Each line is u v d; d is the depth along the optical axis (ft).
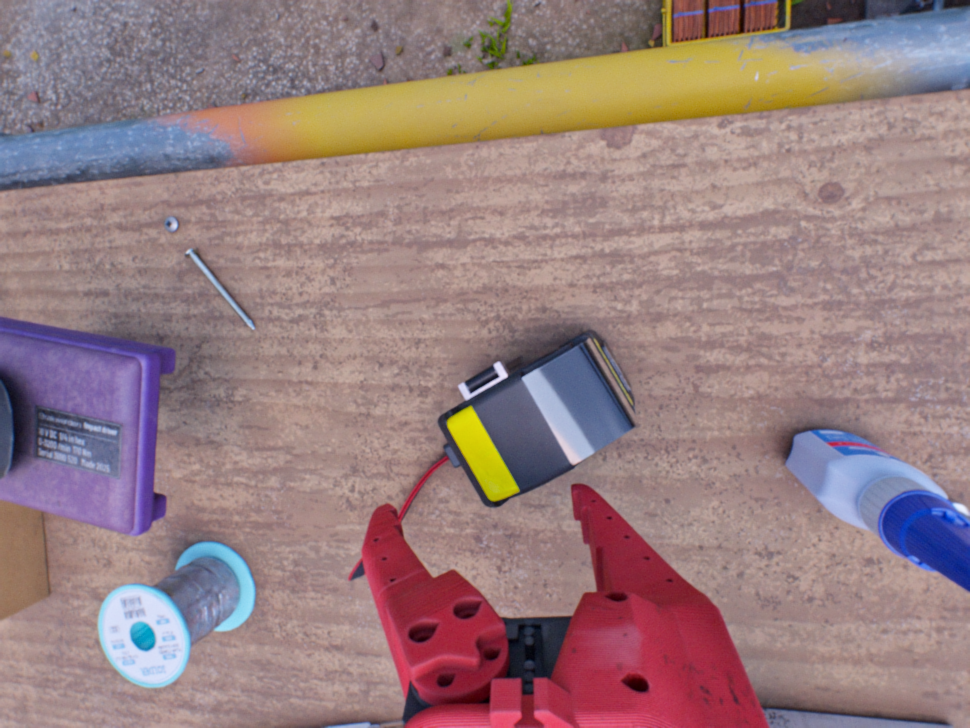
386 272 0.863
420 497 0.889
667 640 0.359
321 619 0.955
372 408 0.893
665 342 0.779
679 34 9.935
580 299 0.799
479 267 0.829
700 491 0.788
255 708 1.007
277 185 0.891
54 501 0.700
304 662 0.972
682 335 0.772
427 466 0.881
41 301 1.025
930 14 1.019
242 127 1.332
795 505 0.761
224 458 0.967
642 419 0.797
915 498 0.512
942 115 0.677
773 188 0.728
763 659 0.792
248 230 0.911
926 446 0.717
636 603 0.375
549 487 0.838
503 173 0.806
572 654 0.336
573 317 0.804
